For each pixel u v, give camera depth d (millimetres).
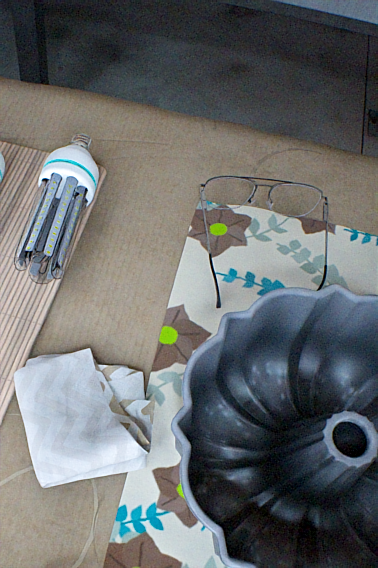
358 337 437
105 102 620
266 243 537
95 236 539
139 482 444
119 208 553
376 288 519
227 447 445
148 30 1837
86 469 421
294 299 405
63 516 434
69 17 1862
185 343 493
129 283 518
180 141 591
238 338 418
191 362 376
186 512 434
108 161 578
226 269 525
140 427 446
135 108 616
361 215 555
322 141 1637
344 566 411
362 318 416
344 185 571
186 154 584
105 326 500
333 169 580
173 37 1824
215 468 439
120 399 462
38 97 617
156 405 470
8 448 455
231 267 526
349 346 450
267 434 439
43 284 511
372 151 1626
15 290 509
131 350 491
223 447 445
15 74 1738
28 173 565
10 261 521
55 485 437
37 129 596
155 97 1700
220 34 1836
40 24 1366
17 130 596
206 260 528
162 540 426
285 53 1803
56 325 500
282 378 467
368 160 593
